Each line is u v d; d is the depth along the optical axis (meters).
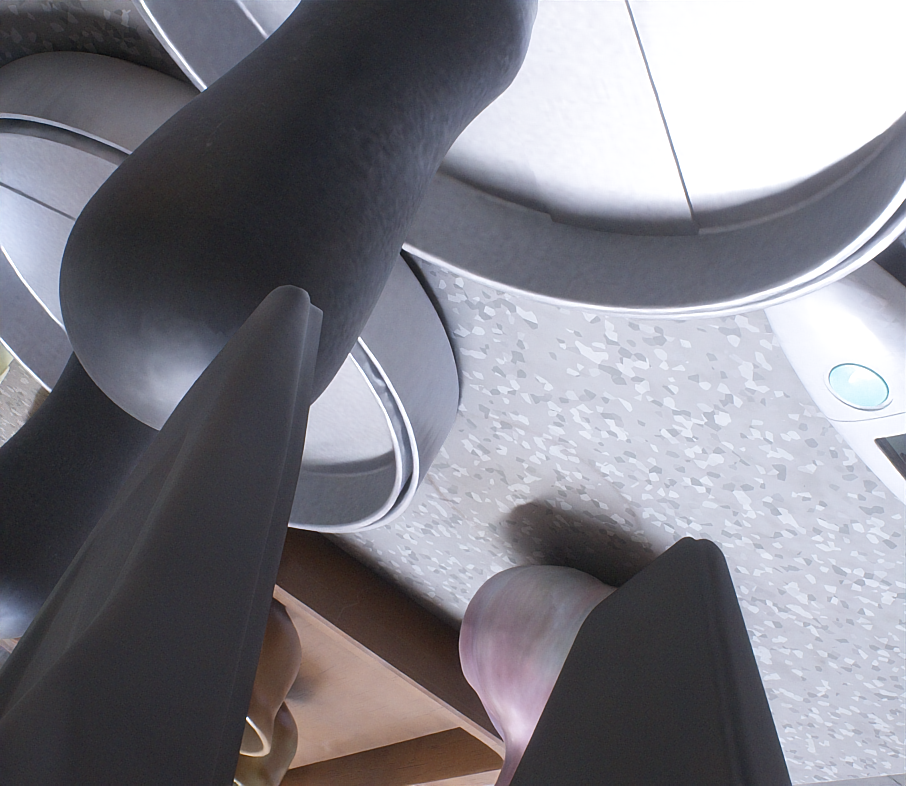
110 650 0.056
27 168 0.280
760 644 0.307
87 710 0.053
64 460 0.257
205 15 0.205
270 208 0.124
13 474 0.253
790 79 0.170
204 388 0.080
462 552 0.343
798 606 0.286
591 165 0.199
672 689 0.088
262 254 0.122
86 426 0.262
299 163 0.127
